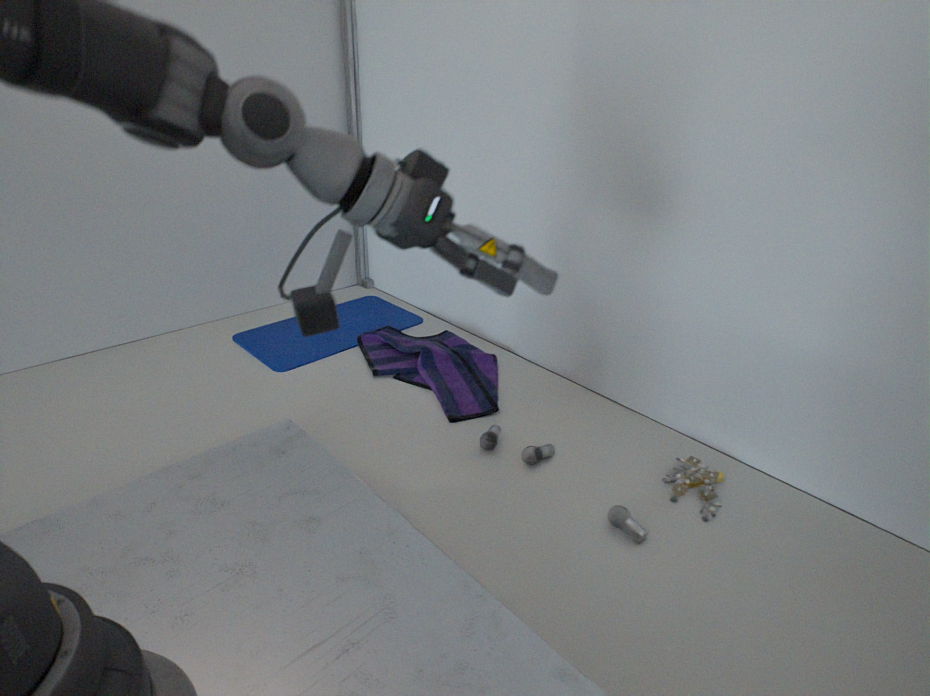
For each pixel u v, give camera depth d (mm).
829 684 421
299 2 873
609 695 404
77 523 515
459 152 853
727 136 567
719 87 557
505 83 749
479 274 390
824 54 488
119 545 494
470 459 649
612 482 624
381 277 1124
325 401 746
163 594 450
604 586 493
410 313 1029
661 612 471
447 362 842
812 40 491
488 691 392
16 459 607
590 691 396
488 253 338
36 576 251
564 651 434
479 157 827
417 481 609
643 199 657
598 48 637
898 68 456
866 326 530
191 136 261
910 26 444
